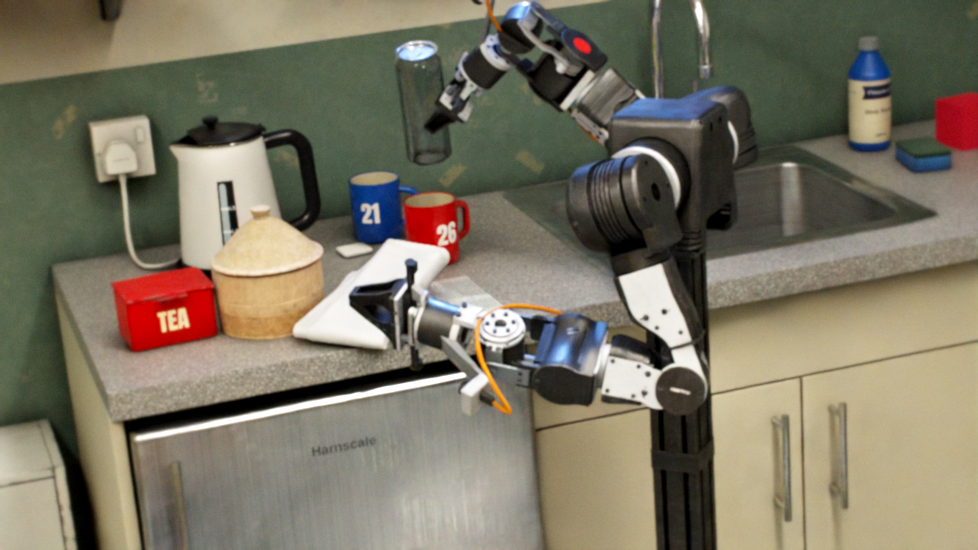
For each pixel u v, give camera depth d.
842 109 3.426
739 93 2.463
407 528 2.699
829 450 2.938
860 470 2.966
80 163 3.020
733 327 2.823
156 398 2.528
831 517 2.973
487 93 3.203
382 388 2.634
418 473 2.681
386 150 3.175
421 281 2.680
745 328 2.830
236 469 2.592
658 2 3.153
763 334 2.843
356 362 2.605
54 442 3.019
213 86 3.053
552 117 3.253
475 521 2.731
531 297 2.740
